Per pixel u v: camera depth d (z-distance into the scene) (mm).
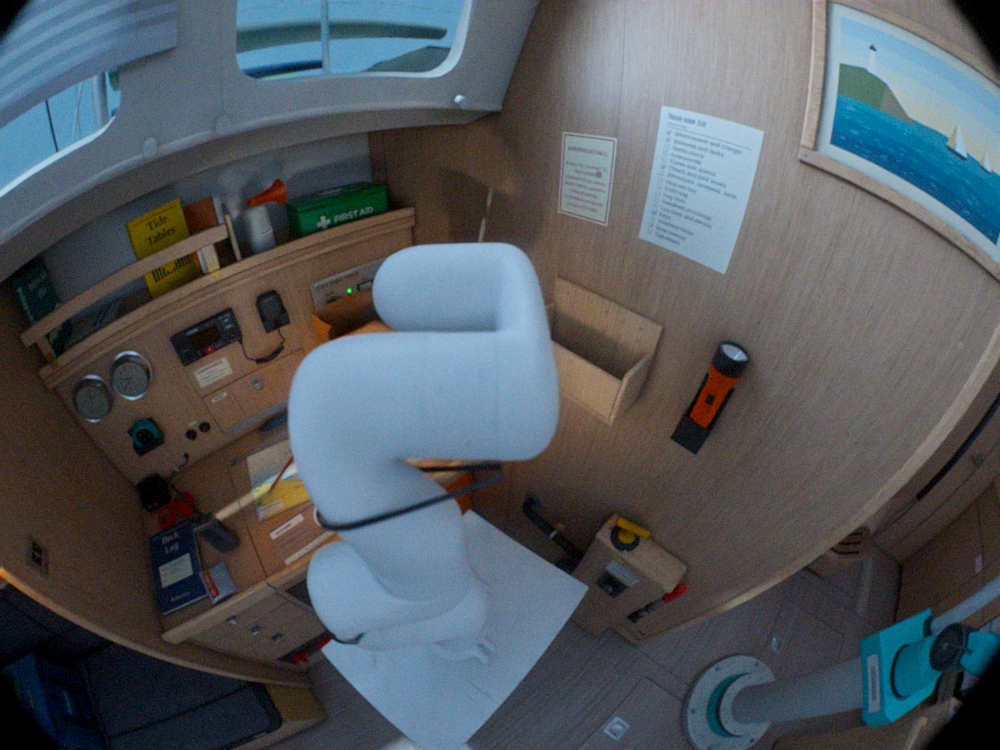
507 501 1306
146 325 545
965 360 151
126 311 568
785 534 457
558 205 590
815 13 138
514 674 454
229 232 626
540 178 590
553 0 372
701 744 606
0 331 207
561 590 585
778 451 438
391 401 191
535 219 645
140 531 557
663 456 643
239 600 507
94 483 445
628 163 455
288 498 739
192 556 554
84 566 274
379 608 238
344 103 379
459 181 754
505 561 639
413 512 203
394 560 192
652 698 852
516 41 448
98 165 180
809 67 195
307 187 920
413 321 280
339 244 834
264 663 705
